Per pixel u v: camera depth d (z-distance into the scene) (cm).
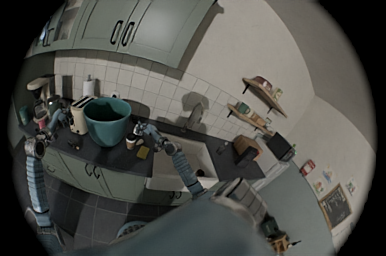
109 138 46.8
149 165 61.0
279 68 81.0
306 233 60.7
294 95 108.2
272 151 120.8
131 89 76.7
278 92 83.3
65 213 39.9
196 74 80.8
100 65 54.4
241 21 49.6
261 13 39.9
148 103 88.7
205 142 115.3
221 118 114.5
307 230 62.7
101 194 78.3
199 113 105.8
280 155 108.2
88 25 16.1
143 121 91.3
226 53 70.8
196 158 120.1
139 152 61.1
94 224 57.4
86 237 39.6
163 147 50.2
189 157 116.3
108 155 50.7
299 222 87.1
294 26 33.6
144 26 29.7
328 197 56.4
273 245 95.9
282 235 99.9
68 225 33.2
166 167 92.4
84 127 46.3
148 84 77.8
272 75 87.0
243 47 67.2
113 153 53.6
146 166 59.4
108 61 55.1
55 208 32.3
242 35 59.2
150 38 35.0
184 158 50.0
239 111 90.4
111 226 68.0
